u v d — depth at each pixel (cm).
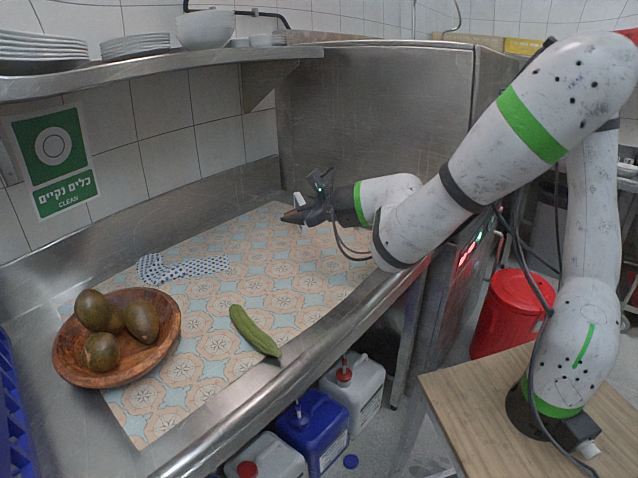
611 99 29.7
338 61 99.6
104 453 43.0
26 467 38.4
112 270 90.5
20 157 64.1
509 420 54.8
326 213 79.5
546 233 214.1
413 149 97.0
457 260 105.5
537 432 50.8
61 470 39.9
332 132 113.2
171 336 60.0
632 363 147.0
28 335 65.0
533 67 34.9
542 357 48.0
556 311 49.7
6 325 67.6
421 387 65.3
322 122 114.0
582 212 50.7
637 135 179.3
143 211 95.7
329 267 89.5
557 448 47.8
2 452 34.3
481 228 123.1
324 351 62.3
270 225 111.8
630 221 161.6
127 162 89.2
